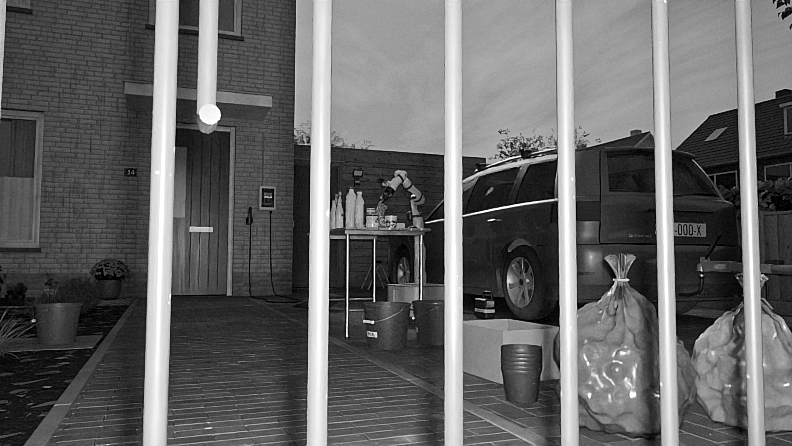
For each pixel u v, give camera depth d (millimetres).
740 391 1812
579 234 4534
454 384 437
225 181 8323
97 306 6390
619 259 1924
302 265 10053
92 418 1964
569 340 475
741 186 562
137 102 7441
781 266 3791
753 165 556
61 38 7600
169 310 376
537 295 4911
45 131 7478
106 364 2951
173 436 1773
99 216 7636
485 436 1783
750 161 557
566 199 482
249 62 8418
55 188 7479
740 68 565
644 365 1721
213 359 3109
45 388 2413
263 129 8434
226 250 8275
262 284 8309
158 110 376
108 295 7247
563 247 481
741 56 565
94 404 2150
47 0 7566
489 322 2987
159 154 375
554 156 5186
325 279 408
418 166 10881
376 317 3452
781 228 5799
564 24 491
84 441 1719
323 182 410
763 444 541
